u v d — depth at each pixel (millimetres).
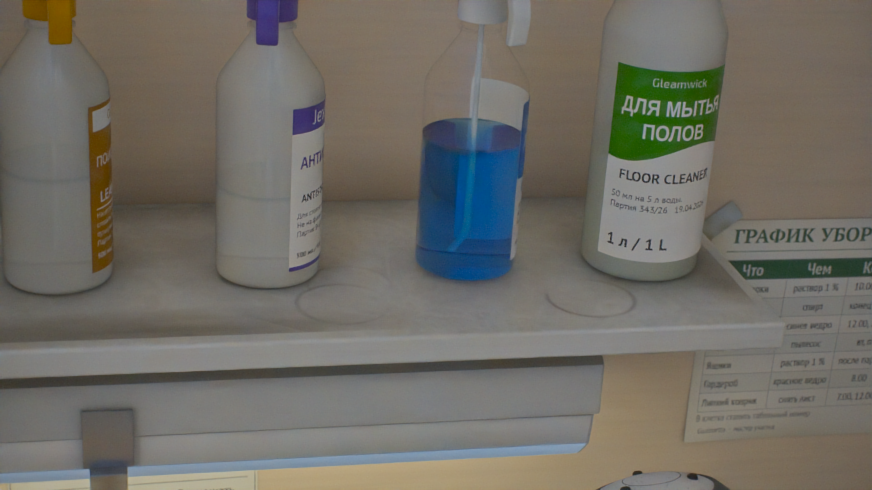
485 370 1036
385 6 1158
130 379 989
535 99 1211
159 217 1155
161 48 1136
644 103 1047
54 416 985
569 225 1191
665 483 772
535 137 1224
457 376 1034
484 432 1059
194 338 977
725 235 1293
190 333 983
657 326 1035
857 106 1271
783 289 1325
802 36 1236
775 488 1408
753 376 1354
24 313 995
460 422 1050
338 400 1022
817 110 1265
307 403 1018
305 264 1053
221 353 975
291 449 1035
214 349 973
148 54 1136
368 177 1209
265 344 980
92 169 998
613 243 1092
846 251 1323
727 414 1364
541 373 1046
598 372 1055
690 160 1067
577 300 1065
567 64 1205
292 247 1040
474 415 1046
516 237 1090
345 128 1189
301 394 1015
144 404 994
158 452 1015
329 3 1148
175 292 1037
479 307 1045
